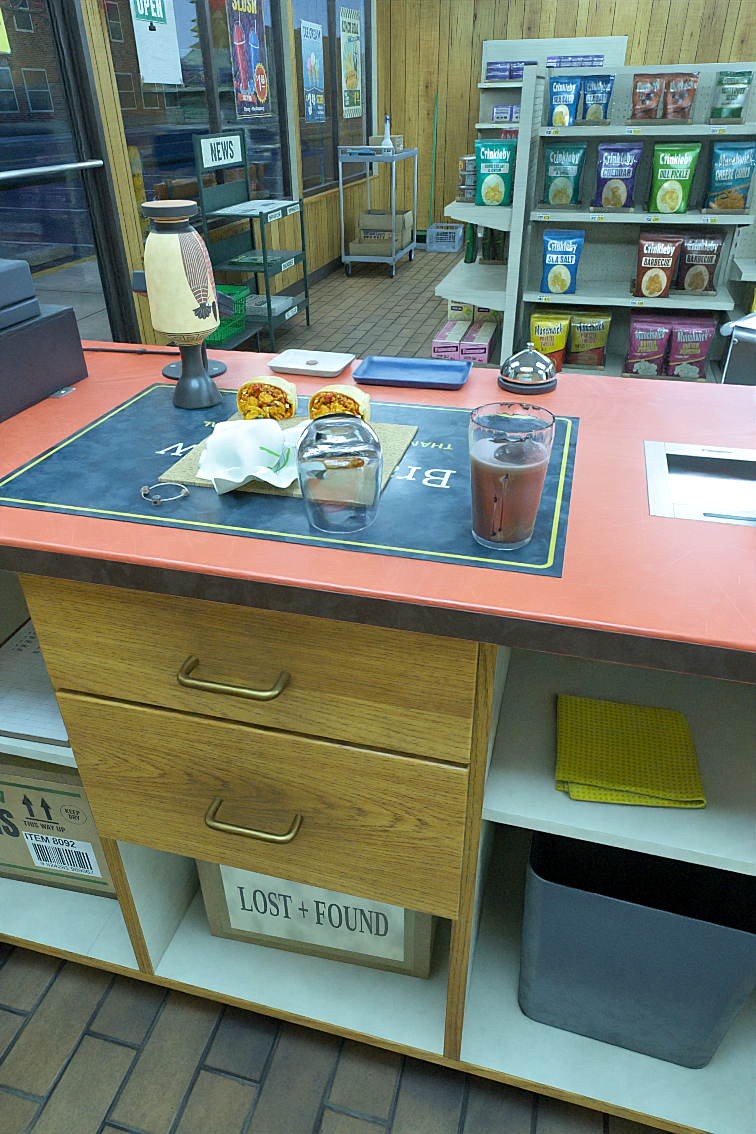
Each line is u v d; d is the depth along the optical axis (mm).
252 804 864
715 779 854
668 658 604
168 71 3881
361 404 923
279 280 5413
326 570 677
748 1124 1004
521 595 640
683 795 816
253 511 772
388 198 7786
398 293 5788
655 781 837
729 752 889
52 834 1225
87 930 1244
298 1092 1147
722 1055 1075
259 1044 1205
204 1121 1117
